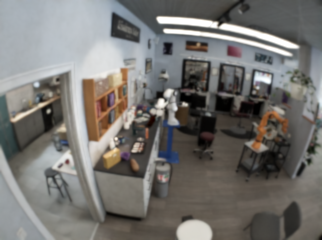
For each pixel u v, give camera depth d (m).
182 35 5.763
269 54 5.635
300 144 2.788
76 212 2.086
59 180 2.665
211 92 6.531
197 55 6.021
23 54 0.650
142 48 3.966
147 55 4.749
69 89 1.280
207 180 3.078
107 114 1.903
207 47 5.835
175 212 2.349
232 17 2.311
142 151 2.260
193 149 4.141
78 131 1.469
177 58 6.130
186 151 4.044
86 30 1.336
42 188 2.348
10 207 0.535
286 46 3.409
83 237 1.696
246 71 6.054
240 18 2.249
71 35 1.119
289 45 3.094
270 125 3.687
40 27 0.722
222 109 6.730
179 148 4.160
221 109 6.733
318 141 4.615
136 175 1.802
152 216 2.254
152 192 2.743
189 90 6.446
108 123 1.948
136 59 3.521
